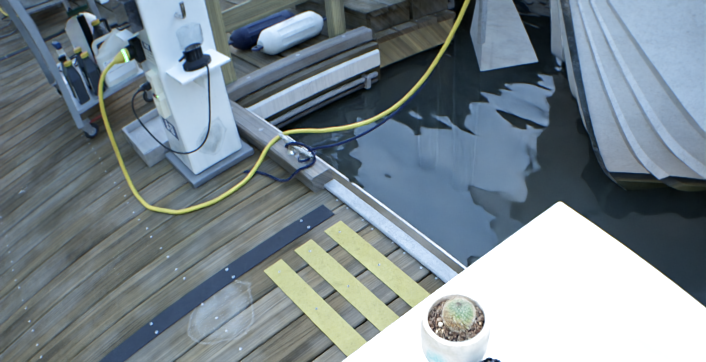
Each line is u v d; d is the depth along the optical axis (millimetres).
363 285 1584
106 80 1982
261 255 1653
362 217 1737
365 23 2422
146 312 1548
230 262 1645
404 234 1673
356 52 2391
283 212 1758
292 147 1774
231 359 1458
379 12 2389
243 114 1984
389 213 1751
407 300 1554
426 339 687
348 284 1586
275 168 1887
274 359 1457
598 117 1645
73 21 1929
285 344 1482
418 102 3116
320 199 1788
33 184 1973
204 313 1541
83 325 1528
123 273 1637
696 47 1202
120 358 1457
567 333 778
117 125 2158
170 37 1351
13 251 1738
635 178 2173
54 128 2238
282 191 1816
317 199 1788
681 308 804
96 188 1899
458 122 3770
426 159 4427
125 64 1988
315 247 1666
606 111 1602
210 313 1541
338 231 1701
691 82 1344
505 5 969
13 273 1671
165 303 1565
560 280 830
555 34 1579
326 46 2297
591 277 834
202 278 1613
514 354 760
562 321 789
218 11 1824
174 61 1430
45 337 1506
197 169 1822
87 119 2040
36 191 1940
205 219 1755
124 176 1923
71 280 1633
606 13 1149
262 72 2177
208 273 1623
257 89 2207
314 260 1637
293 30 2330
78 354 1469
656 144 1769
